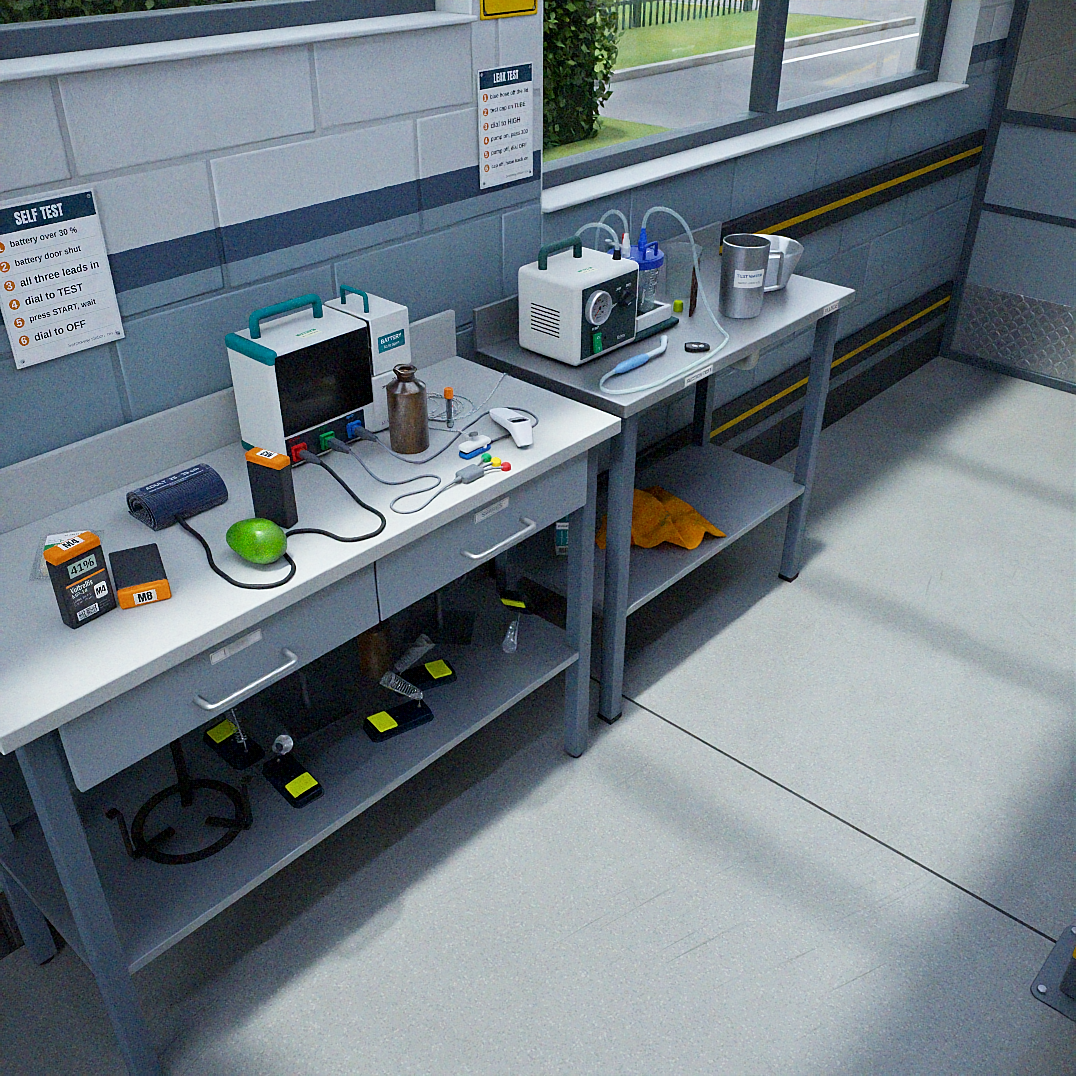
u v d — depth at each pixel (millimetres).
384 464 1872
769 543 3262
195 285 1796
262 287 1896
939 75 3777
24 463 1661
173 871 1791
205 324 1838
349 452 1830
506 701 2159
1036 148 3946
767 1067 1837
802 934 2067
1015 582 3088
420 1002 1941
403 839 2266
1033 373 4269
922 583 3082
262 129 1783
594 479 2093
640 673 2735
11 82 1472
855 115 3241
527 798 2367
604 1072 1829
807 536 3296
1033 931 2074
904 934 2068
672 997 1951
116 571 1535
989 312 4305
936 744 2516
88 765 1418
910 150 3609
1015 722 2582
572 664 2328
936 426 3948
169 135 1667
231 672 1548
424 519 1717
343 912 2108
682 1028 1899
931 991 1962
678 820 2314
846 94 3352
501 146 2192
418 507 1748
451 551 1822
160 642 1442
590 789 2391
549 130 8309
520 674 2231
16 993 1952
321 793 1937
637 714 2603
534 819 2315
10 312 1578
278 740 1949
